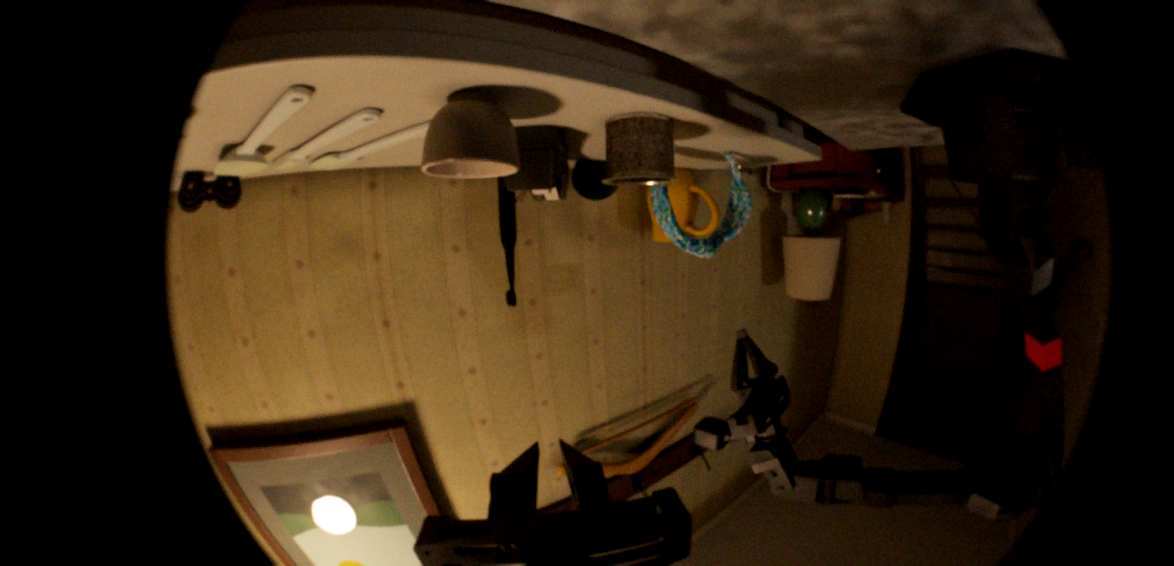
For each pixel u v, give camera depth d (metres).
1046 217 0.991
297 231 0.310
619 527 0.127
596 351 0.658
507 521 0.128
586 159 0.483
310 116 0.156
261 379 0.267
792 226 1.151
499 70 0.166
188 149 0.093
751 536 0.986
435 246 0.450
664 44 0.196
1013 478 0.152
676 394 0.829
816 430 1.626
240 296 0.249
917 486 0.230
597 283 0.645
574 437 0.640
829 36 0.163
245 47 0.065
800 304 1.267
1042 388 0.149
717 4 0.146
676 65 0.300
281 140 0.175
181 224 0.163
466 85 0.179
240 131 0.124
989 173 0.170
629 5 0.150
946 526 0.705
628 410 0.728
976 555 0.487
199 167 0.134
